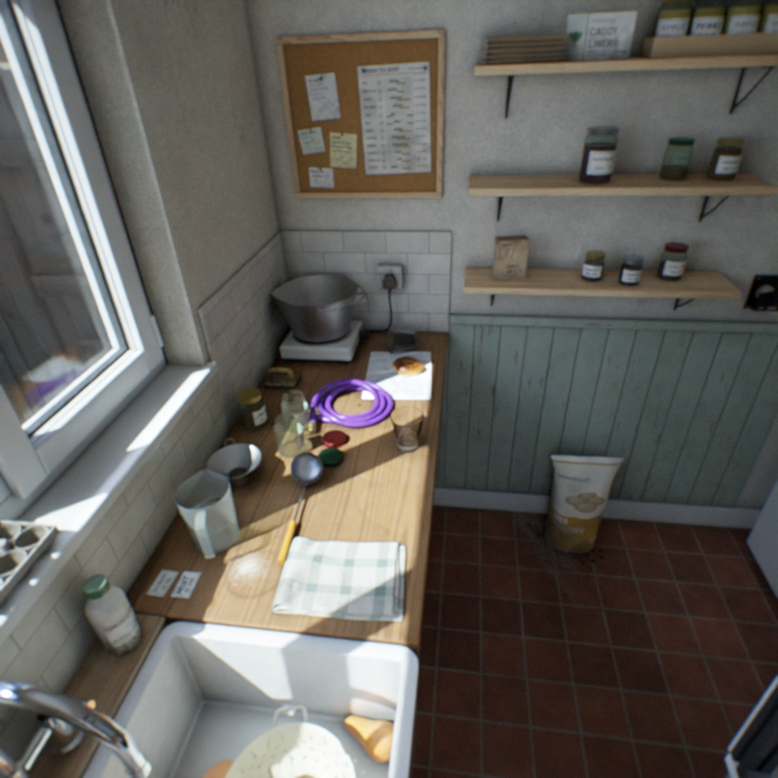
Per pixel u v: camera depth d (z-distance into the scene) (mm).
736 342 1841
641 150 1566
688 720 1653
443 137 1621
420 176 1684
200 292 1314
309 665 983
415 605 1014
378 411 1532
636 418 2065
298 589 1042
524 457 2247
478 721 1672
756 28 1313
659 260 1732
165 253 1197
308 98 1606
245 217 1559
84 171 1015
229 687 1070
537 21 1433
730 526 2287
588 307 1853
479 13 1440
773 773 867
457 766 1569
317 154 1691
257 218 1648
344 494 1273
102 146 1084
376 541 1148
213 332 1376
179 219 1203
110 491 978
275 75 1591
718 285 1620
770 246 1662
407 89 1555
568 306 1861
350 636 966
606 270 1757
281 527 1192
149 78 1067
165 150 1135
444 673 1803
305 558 1092
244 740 1045
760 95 1454
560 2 1404
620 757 1574
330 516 1215
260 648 975
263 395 1653
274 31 1530
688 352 1886
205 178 1312
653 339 1877
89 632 954
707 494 2220
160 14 1094
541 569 2144
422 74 1529
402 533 1165
